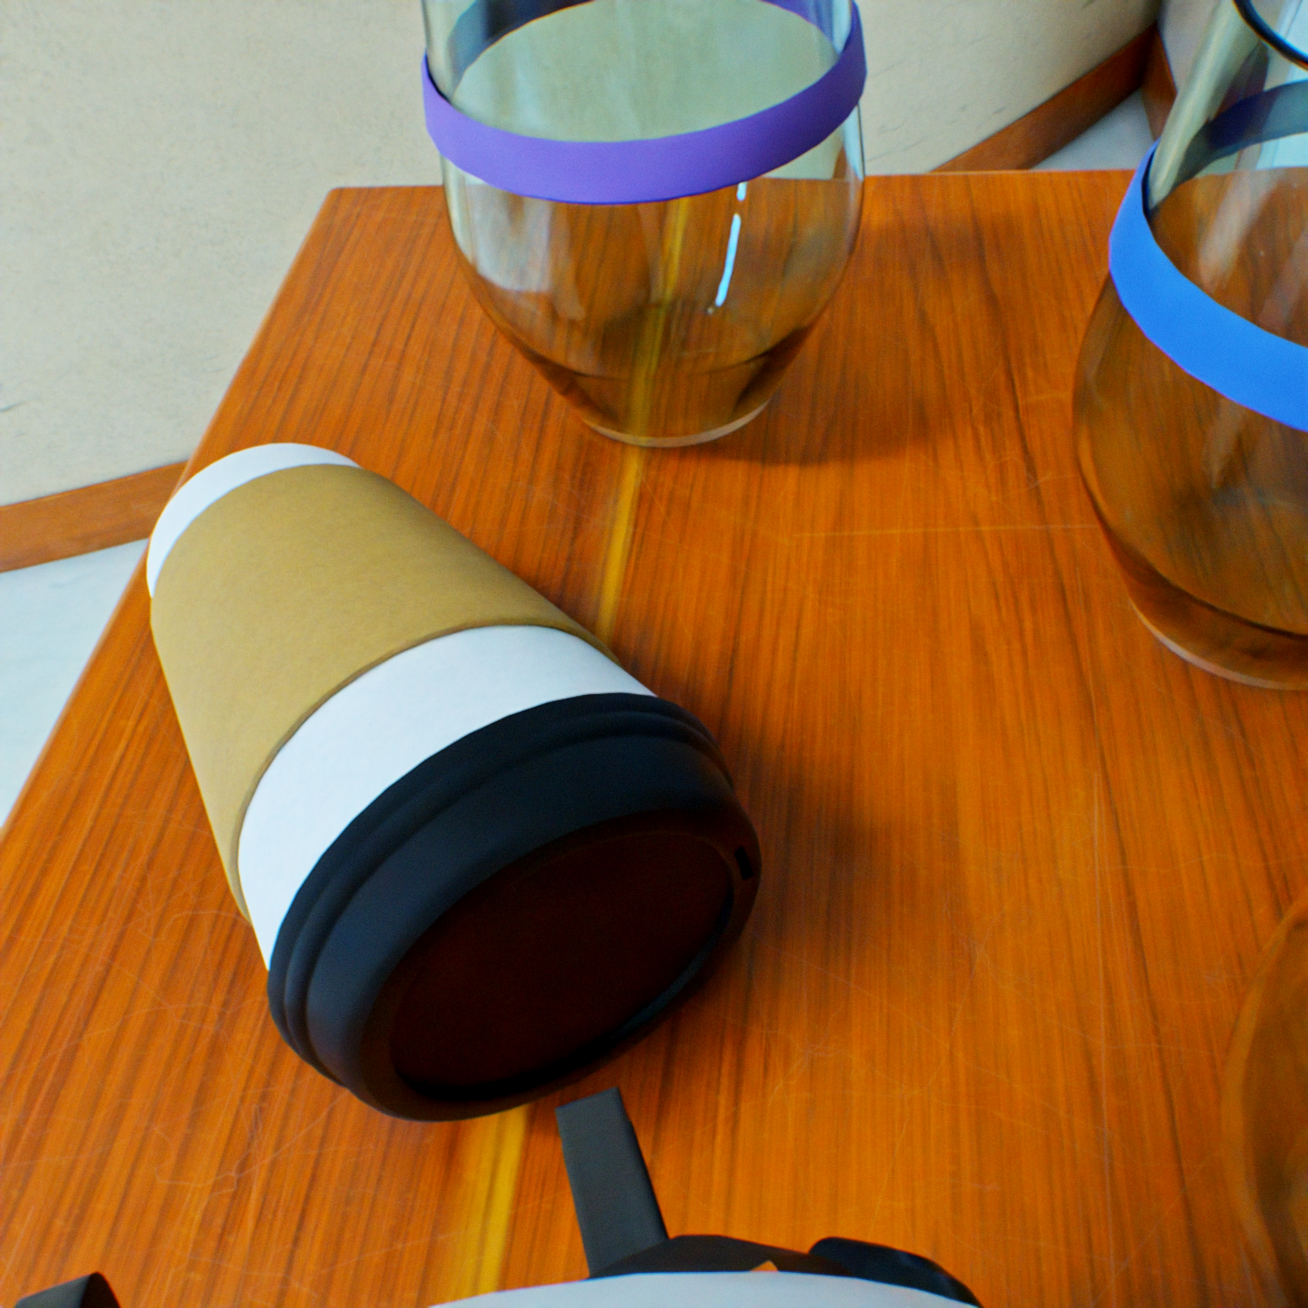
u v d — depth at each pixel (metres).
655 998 0.167
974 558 0.229
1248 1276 0.151
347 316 0.296
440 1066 0.147
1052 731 0.203
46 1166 0.173
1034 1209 0.157
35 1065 0.182
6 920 0.199
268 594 0.160
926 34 1.523
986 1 1.557
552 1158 0.167
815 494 0.243
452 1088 0.152
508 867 0.126
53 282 1.237
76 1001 0.188
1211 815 0.191
